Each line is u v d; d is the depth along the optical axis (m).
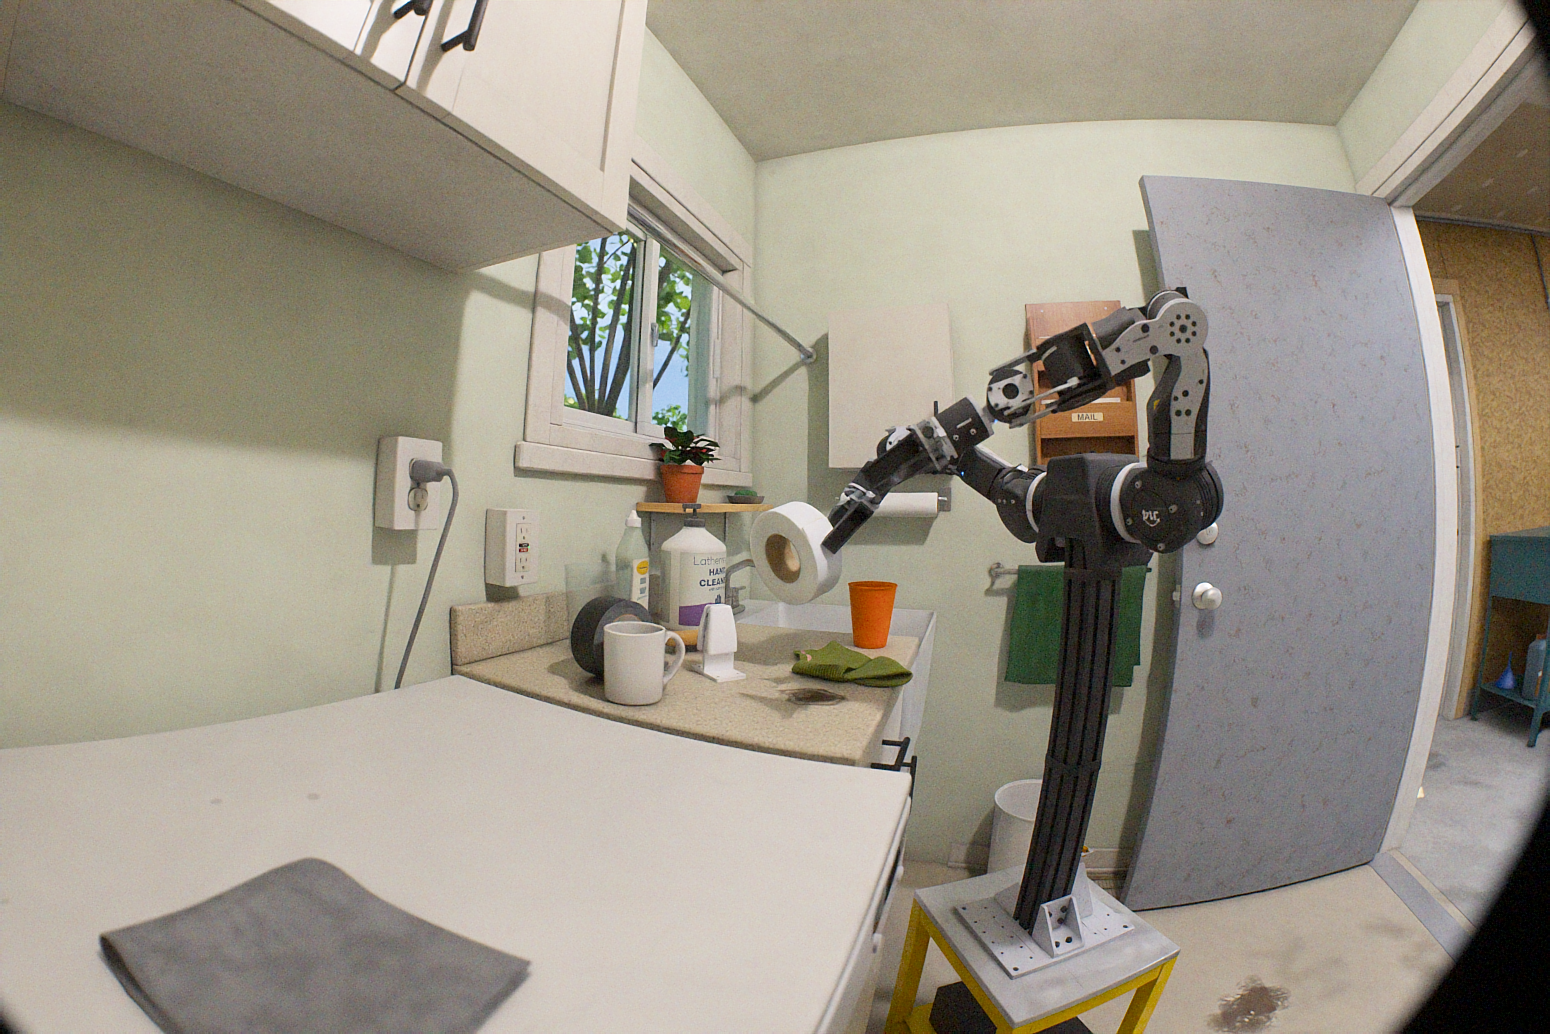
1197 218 1.199
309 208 0.596
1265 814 0.926
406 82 0.406
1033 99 1.507
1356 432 0.976
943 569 1.640
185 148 0.422
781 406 1.921
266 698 0.535
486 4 0.423
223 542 0.515
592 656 0.766
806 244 1.946
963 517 1.633
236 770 0.351
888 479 0.720
